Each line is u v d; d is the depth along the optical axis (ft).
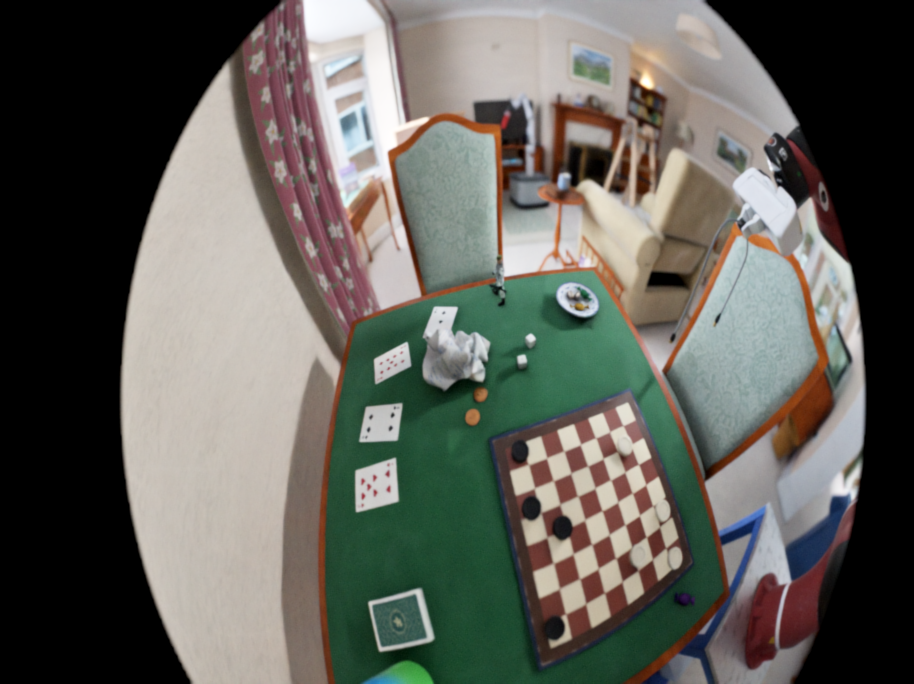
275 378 1.305
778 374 0.797
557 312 1.673
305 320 1.761
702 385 1.697
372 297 2.955
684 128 6.259
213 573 0.371
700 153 6.635
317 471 1.738
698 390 1.754
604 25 3.147
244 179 0.627
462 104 7.137
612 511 1.005
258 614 0.613
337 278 1.865
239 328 0.888
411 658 0.748
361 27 1.899
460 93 6.713
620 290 4.185
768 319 0.852
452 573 0.945
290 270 1.480
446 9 3.147
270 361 1.250
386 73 3.905
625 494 1.033
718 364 1.475
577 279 1.870
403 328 1.708
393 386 1.454
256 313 1.068
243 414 0.919
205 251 0.435
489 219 2.550
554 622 0.789
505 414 1.309
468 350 1.328
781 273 0.620
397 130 4.964
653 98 6.051
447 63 5.470
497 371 1.450
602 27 3.296
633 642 0.697
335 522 1.050
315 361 1.919
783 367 0.737
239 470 0.815
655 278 4.128
